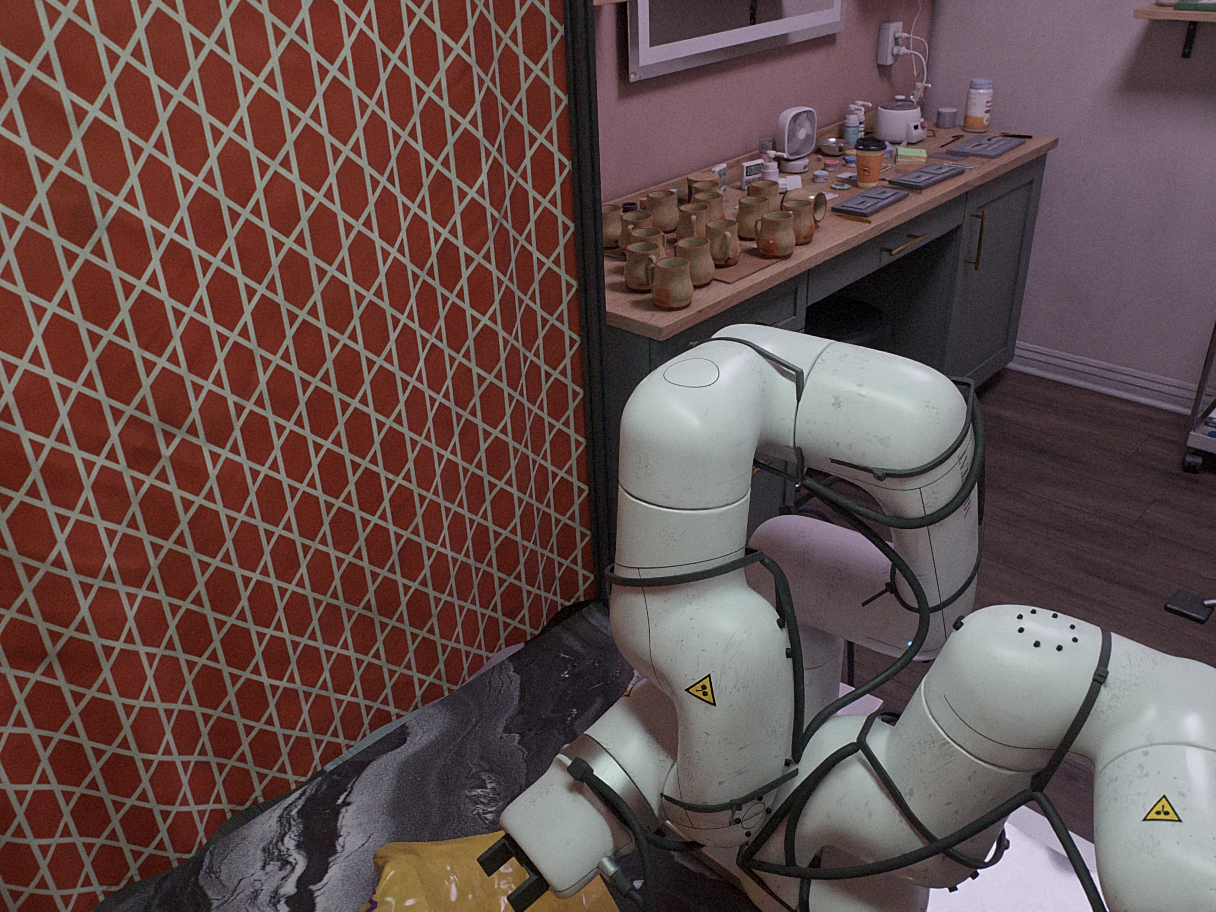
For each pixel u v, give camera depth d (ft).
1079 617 7.874
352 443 2.971
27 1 2.070
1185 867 1.492
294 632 3.057
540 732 3.400
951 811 1.932
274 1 2.404
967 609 2.372
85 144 2.227
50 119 2.170
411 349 3.001
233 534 2.790
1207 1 8.881
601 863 2.121
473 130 2.911
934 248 9.514
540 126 3.106
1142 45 9.672
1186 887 1.482
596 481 3.697
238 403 2.692
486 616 3.643
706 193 7.873
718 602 1.996
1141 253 10.379
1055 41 10.165
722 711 1.962
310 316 2.751
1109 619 7.839
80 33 2.151
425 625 3.400
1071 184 10.580
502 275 3.162
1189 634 7.654
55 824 2.713
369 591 3.209
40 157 2.183
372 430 2.999
